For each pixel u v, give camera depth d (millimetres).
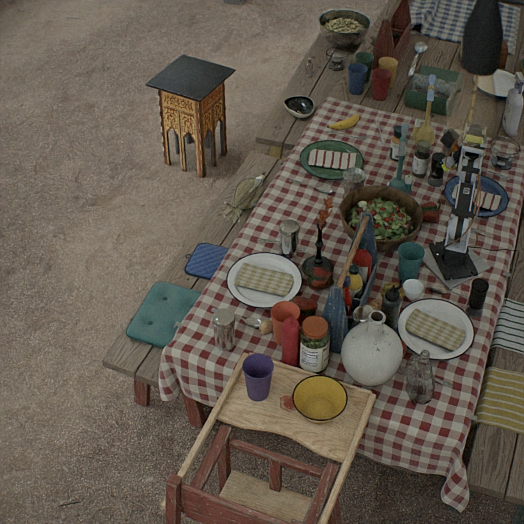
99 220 4130
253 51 5402
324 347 2345
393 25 3915
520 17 4197
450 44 3935
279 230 2733
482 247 2827
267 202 3010
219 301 2649
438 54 3854
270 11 5858
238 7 5914
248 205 3426
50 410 3255
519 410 2666
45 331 3575
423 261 2760
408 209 2866
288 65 5258
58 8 6005
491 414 2657
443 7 4233
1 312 3661
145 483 3006
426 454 2318
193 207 4195
